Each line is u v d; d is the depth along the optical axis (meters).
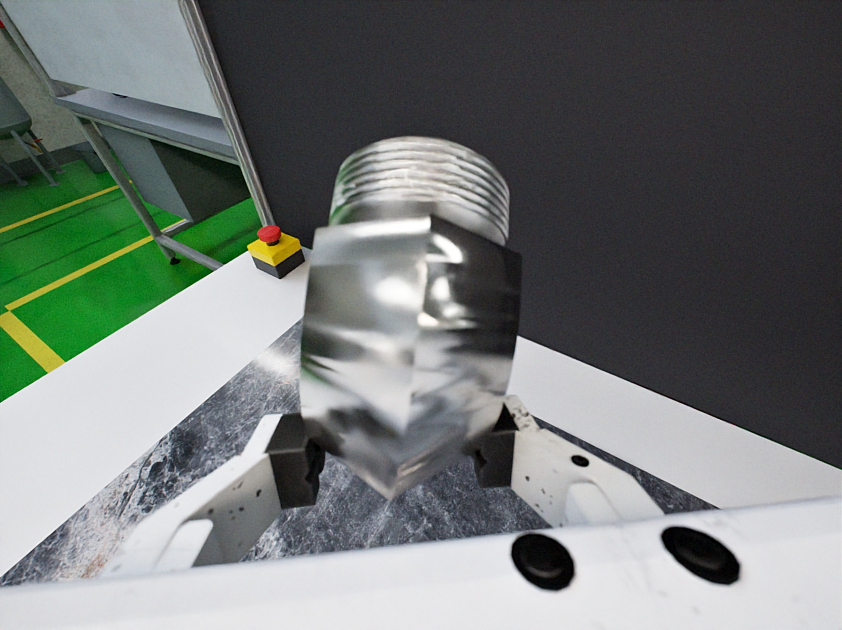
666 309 0.379
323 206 0.591
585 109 0.305
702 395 0.422
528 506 0.357
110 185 2.684
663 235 0.334
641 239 0.347
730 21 0.230
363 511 0.355
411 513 0.354
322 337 0.061
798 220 0.274
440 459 0.068
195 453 0.399
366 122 0.437
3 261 1.971
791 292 0.307
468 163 0.063
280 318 0.560
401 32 0.347
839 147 0.239
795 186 0.263
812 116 0.236
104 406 0.447
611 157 0.317
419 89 0.374
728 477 0.379
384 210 0.062
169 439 0.411
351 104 0.432
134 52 0.918
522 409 0.088
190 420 0.429
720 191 0.289
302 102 0.472
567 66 0.292
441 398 0.058
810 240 0.278
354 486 0.373
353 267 0.059
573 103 0.307
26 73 2.634
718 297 0.342
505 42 0.305
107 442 0.412
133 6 0.810
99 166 2.827
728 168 0.277
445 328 0.055
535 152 0.350
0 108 2.318
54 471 0.388
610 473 0.066
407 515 0.352
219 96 0.528
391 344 0.054
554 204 0.373
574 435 0.415
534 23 0.286
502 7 0.291
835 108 0.229
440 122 0.384
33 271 1.902
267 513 0.078
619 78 0.279
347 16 0.366
